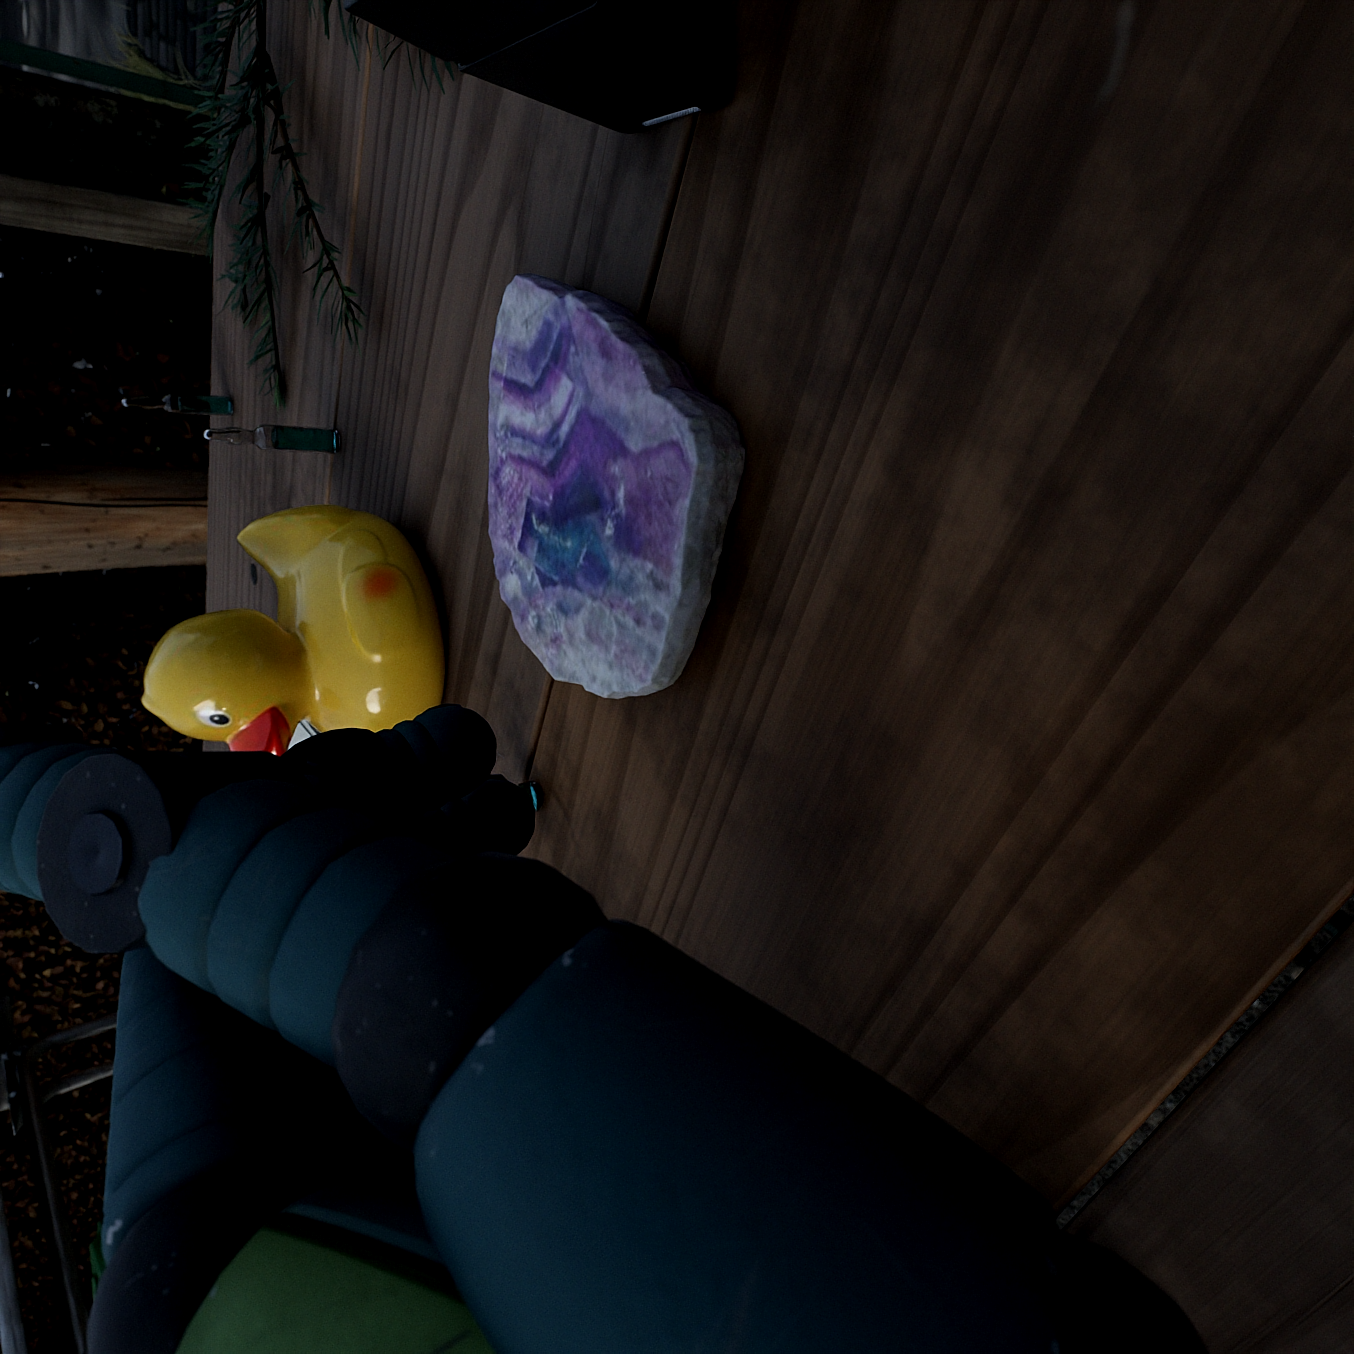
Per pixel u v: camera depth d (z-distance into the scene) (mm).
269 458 433
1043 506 145
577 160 225
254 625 285
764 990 211
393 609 294
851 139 164
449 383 289
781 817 200
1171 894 138
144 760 76
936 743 166
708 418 187
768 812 203
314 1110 79
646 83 179
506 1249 51
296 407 397
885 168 159
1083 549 141
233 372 459
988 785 159
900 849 176
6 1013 1436
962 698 161
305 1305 56
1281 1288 133
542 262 242
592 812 257
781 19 172
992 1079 166
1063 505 143
